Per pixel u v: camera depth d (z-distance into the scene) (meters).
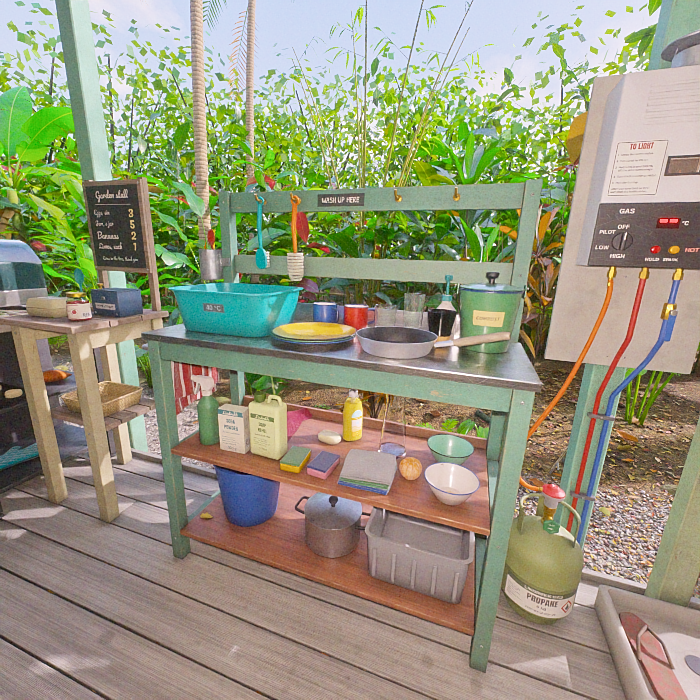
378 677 0.961
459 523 0.897
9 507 1.547
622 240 0.881
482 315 0.938
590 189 0.996
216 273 1.396
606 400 1.138
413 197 1.120
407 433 1.335
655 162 0.845
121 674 0.951
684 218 0.852
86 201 1.569
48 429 1.507
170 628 1.071
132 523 1.476
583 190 1.013
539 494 1.176
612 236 0.907
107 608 1.125
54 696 0.901
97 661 0.979
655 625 1.083
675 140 0.824
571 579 1.034
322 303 1.275
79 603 1.139
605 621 1.082
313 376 0.943
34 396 1.443
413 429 1.323
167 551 1.343
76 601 1.144
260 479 1.242
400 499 0.976
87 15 1.517
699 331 1.000
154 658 0.990
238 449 1.176
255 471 1.087
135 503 1.593
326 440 1.246
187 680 0.942
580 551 1.078
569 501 1.252
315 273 1.298
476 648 0.967
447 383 0.827
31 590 1.176
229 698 0.906
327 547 1.166
